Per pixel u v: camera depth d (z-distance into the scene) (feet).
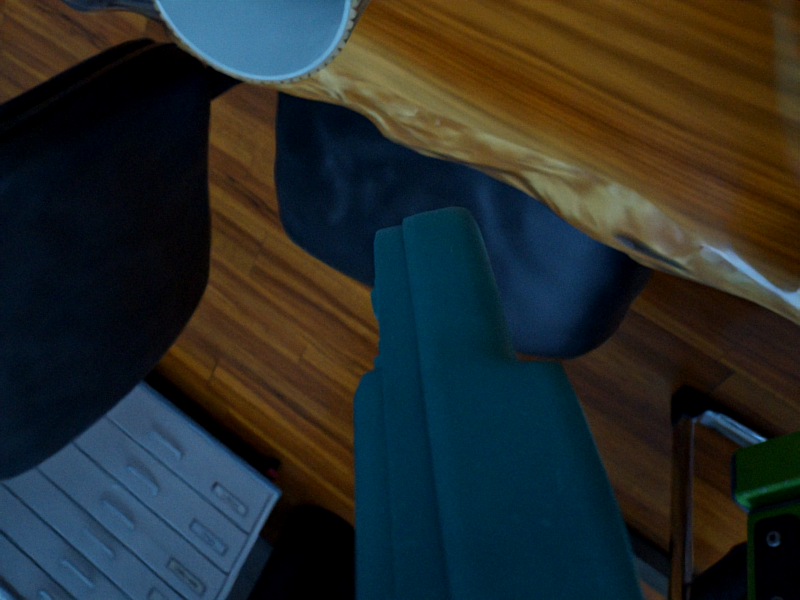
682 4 1.043
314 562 6.426
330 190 2.978
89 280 2.223
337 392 6.016
